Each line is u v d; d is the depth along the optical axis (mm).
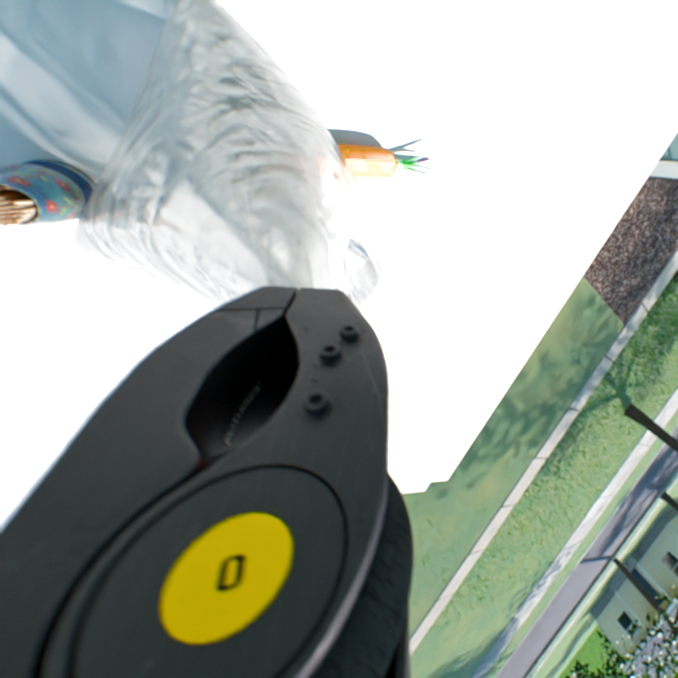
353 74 306
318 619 52
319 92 297
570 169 535
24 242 235
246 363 95
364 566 59
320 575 56
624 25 470
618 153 590
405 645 68
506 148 443
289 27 267
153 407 69
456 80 365
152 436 65
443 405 614
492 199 468
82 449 61
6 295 241
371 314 433
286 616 51
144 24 224
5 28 196
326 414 78
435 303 491
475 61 368
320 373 87
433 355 538
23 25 198
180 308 307
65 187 206
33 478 299
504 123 425
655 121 613
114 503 56
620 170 616
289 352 116
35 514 53
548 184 520
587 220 624
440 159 395
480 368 631
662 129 638
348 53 297
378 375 91
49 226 239
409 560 71
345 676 56
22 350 259
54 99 216
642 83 546
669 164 1059
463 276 500
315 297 119
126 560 51
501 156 444
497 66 385
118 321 285
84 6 208
